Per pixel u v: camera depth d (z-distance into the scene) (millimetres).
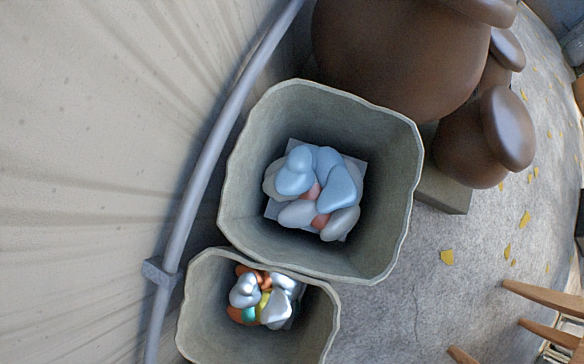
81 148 121
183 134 266
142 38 135
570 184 713
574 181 712
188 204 272
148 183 229
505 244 713
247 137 307
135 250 233
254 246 303
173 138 248
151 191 239
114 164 166
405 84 319
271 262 273
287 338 411
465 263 718
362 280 266
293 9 310
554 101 797
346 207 382
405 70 299
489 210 740
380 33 275
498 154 354
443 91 309
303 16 493
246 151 325
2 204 51
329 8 318
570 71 841
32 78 56
